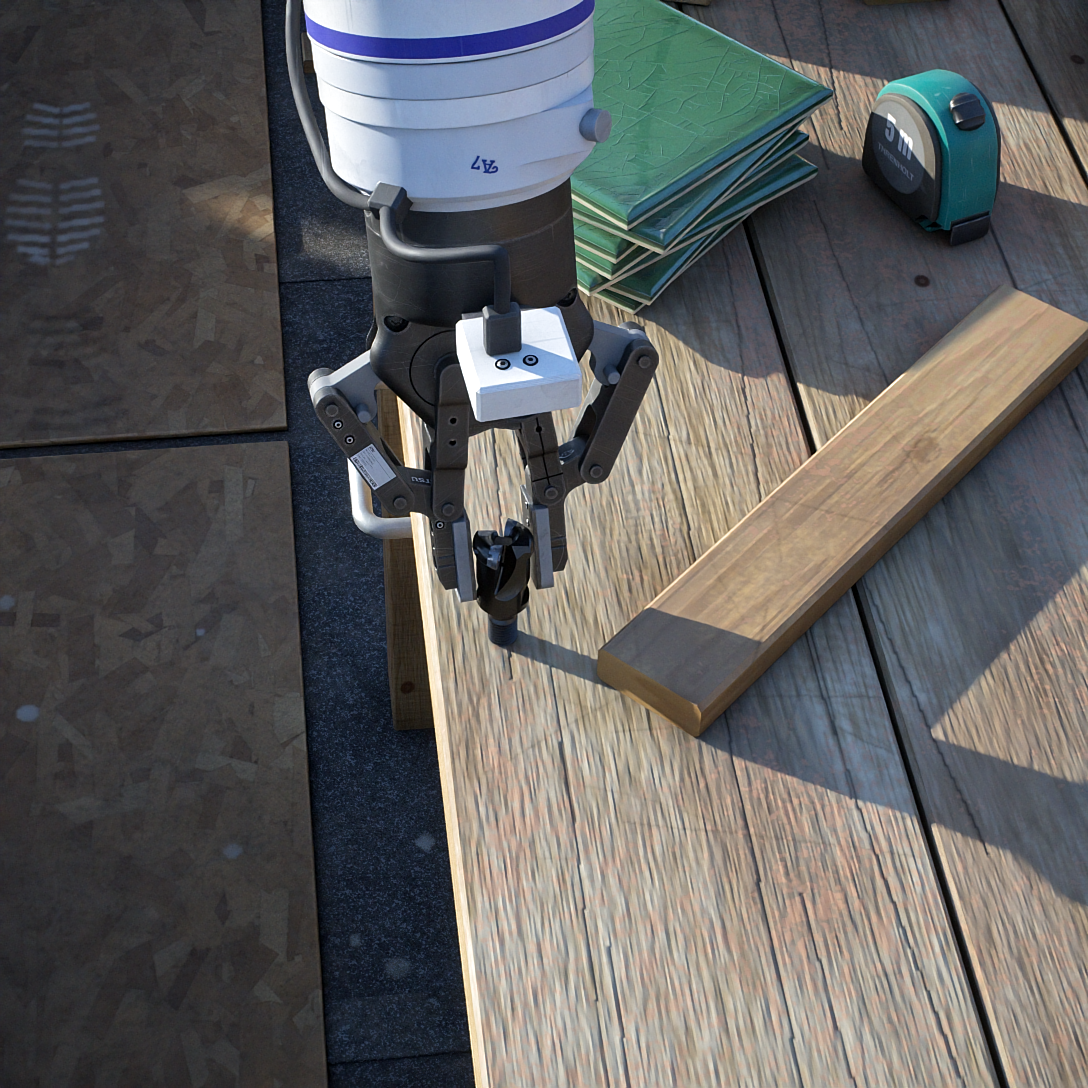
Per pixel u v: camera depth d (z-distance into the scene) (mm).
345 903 1878
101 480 2213
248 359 2343
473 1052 825
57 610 2091
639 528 976
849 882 846
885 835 862
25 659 2048
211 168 2575
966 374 1023
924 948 826
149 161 2582
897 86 1108
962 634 936
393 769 1978
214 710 2009
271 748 1980
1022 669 923
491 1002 806
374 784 1966
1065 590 954
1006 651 929
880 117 1120
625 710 903
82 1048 1765
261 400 2299
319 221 2525
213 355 2347
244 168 2576
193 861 1893
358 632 2091
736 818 866
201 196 2537
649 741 892
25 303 2400
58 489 2203
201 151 2597
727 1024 802
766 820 866
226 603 2101
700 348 1060
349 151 797
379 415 1795
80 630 2074
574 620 937
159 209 2519
